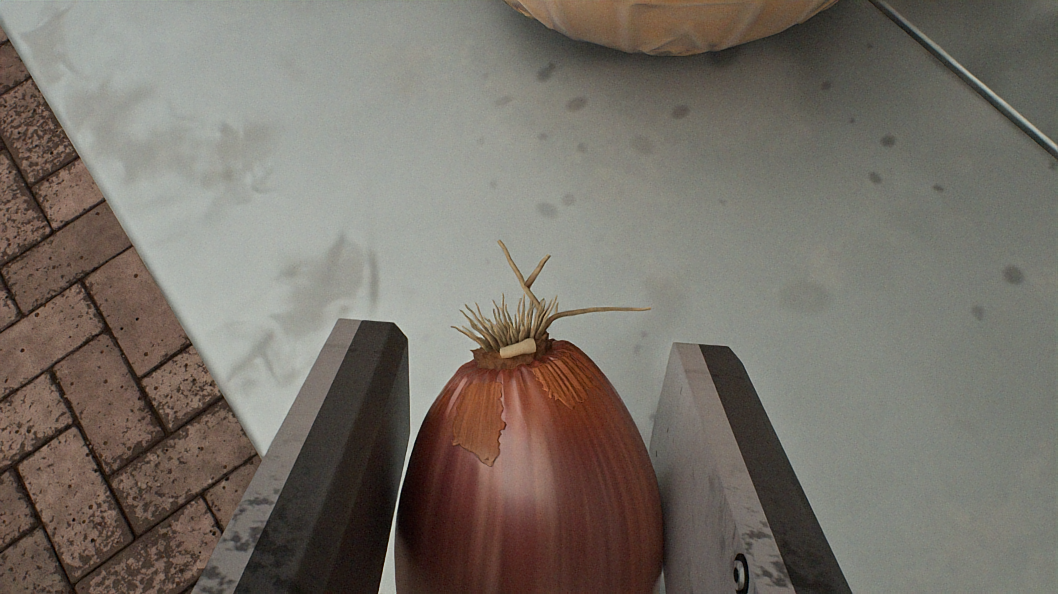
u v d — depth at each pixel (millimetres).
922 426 160
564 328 173
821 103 188
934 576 150
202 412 1091
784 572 59
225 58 205
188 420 1086
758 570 59
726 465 71
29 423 1098
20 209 1221
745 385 85
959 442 158
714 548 70
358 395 77
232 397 173
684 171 184
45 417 1099
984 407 160
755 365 167
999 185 177
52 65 209
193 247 187
